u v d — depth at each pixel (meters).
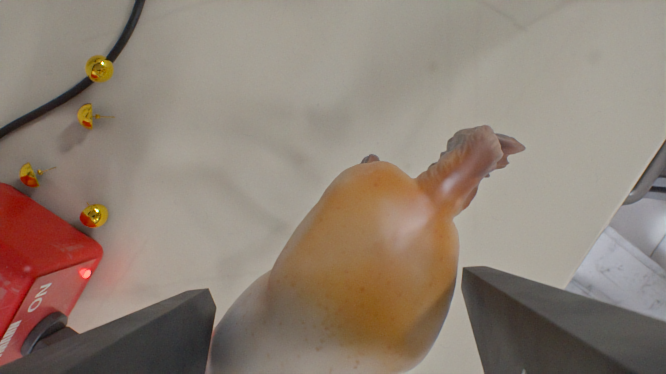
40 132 0.301
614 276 0.939
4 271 0.230
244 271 0.291
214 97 0.289
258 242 0.289
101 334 0.101
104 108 0.296
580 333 0.072
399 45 0.277
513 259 0.275
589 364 0.067
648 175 0.347
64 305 0.281
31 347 0.259
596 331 0.072
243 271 0.291
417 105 0.277
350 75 0.281
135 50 0.293
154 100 0.293
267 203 0.288
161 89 0.292
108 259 0.299
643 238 1.073
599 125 0.268
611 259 0.938
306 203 0.286
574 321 0.079
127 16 0.293
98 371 0.087
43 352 0.091
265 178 0.288
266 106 0.286
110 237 0.299
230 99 0.288
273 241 0.288
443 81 0.276
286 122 0.285
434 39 0.275
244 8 0.285
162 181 0.294
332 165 0.283
